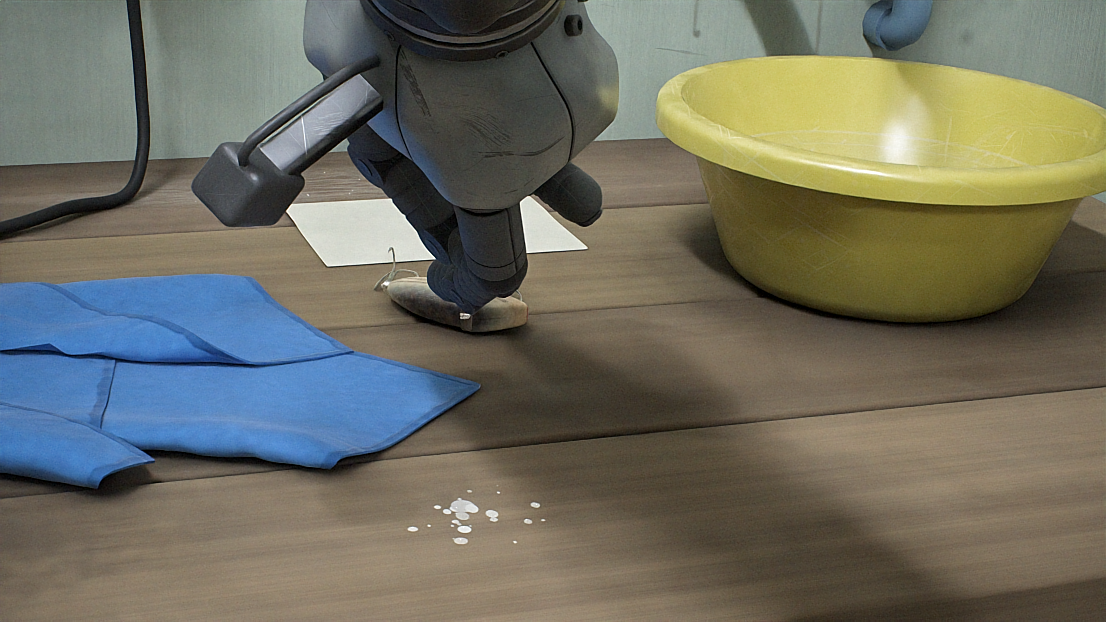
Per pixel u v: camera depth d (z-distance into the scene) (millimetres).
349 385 657
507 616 515
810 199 718
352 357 681
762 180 729
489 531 562
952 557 563
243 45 914
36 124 892
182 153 922
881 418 661
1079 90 1097
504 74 499
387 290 735
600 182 919
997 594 548
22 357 657
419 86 501
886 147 862
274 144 507
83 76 892
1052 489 613
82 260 769
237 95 922
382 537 554
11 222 788
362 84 515
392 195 597
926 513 591
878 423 656
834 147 862
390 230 827
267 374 659
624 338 720
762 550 561
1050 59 1083
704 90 818
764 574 546
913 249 719
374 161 591
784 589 539
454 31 455
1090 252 857
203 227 819
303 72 929
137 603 510
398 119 516
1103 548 575
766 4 1006
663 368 693
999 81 843
